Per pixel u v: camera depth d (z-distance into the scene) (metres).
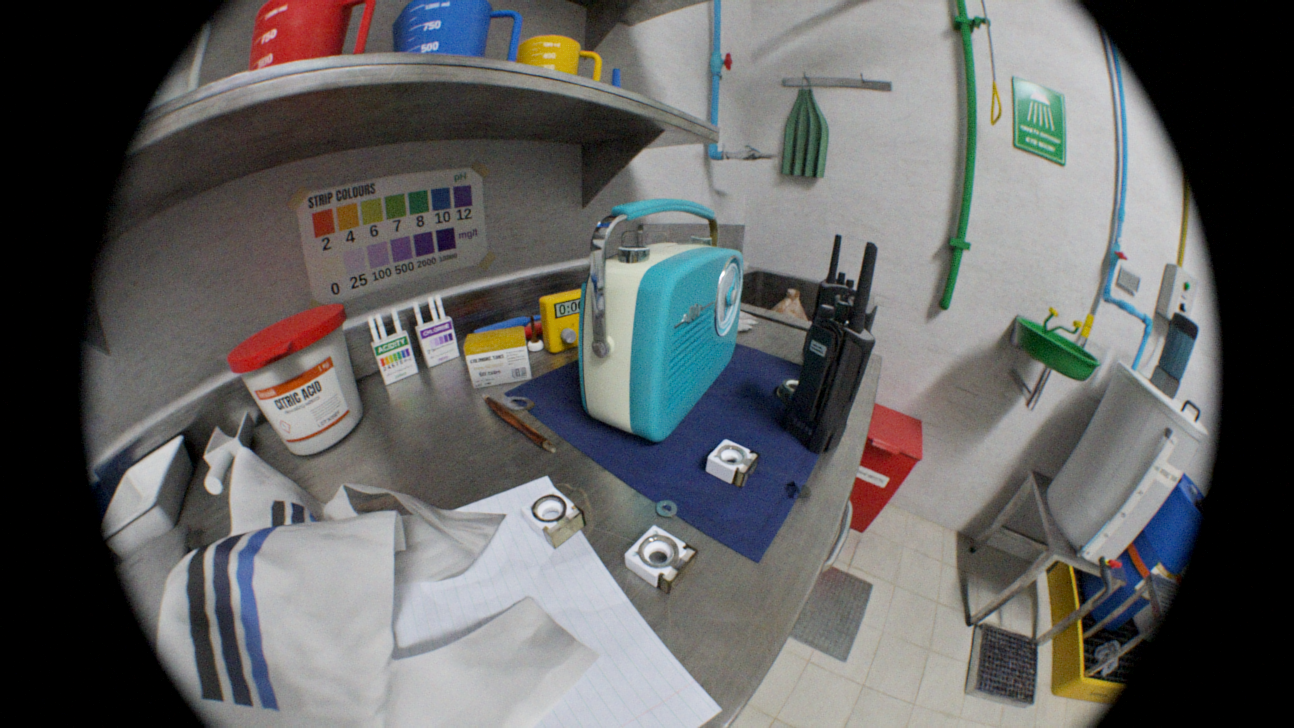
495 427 0.306
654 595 0.168
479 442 0.284
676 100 0.685
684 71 0.657
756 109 0.944
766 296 1.156
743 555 0.193
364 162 0.286
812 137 0.850
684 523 0.218
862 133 0.759
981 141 0.503
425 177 0.366
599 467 0.267
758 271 1.129
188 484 0.119
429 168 0.367
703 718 0.101
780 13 0.670
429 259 0.425
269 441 0.230
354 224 0.311
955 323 0.798
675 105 0.691
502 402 0.346
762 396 0.368
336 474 0.217
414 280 0.422
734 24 0.701
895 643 0.627
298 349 0.189
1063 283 0.466
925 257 0.799
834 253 0.394
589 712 0.103
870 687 0.525
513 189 0.494
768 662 0.126
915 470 1.043
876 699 0.484
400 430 0.288
